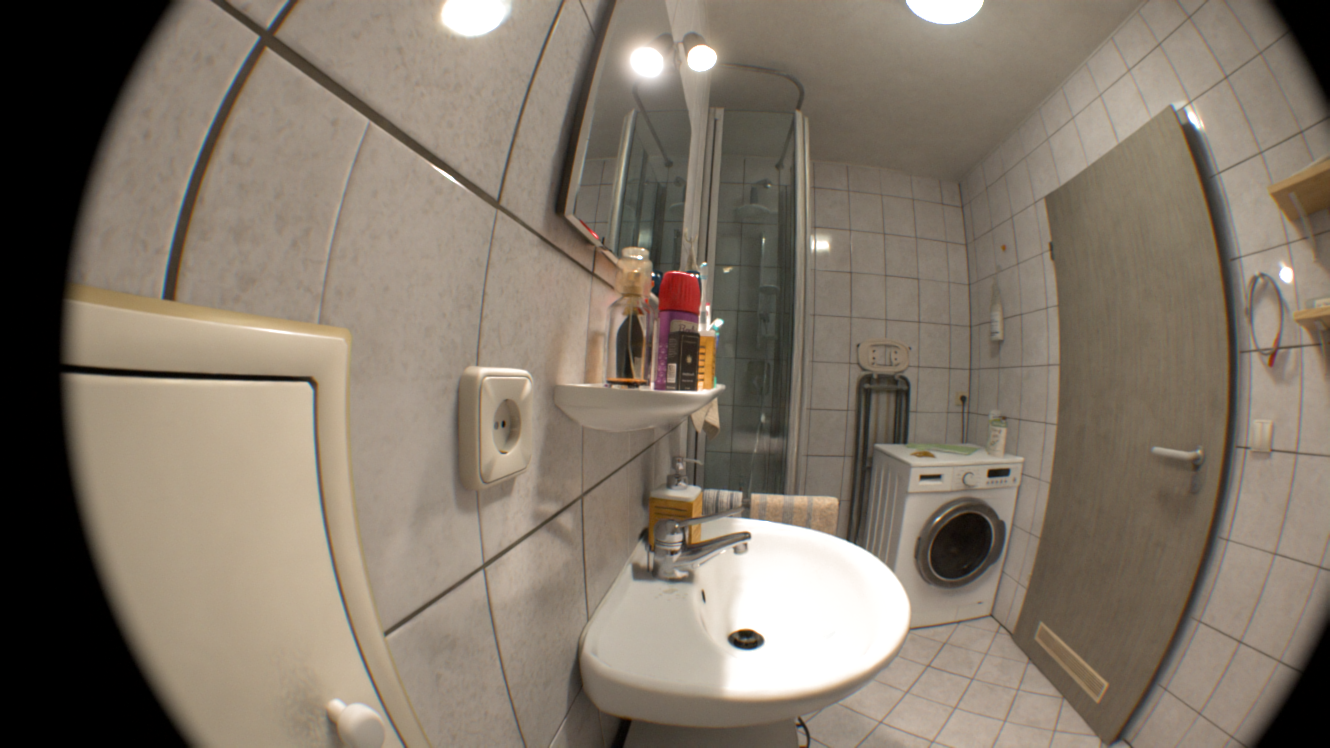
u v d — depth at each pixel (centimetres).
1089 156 102.4
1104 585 81.9
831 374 216.1
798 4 105.0
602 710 33.9
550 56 26.3
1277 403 29.3
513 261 27.4
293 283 9.6
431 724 13.2
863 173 220.2
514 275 27.8
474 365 23.5
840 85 149.8
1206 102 37.0
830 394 215.7
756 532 85.7
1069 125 109.3
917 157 200.1
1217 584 36.8
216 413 5.8
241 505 6.4
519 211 27.3
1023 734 67.8
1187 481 57.5
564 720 31.4
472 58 17.3
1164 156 60.3
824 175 221.1
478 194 22.0
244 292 7.2
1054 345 137.9
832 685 34.3
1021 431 158.6
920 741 80.8
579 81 32.9
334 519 11.2
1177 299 66.3
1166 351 72.0
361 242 13.1
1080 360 117.5
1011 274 170.3
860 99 157.7
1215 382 51.0
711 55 63.4
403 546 15.8
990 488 152.7
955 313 214.4
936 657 127.0
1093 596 85.5
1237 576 30.1
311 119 8.3
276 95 6.0
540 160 29.1
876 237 218.2
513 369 27.3
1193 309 59.7
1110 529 87.5
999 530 146.2
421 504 17.8
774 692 33.2
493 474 23.6
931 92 141.6
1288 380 25.5
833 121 179.2
